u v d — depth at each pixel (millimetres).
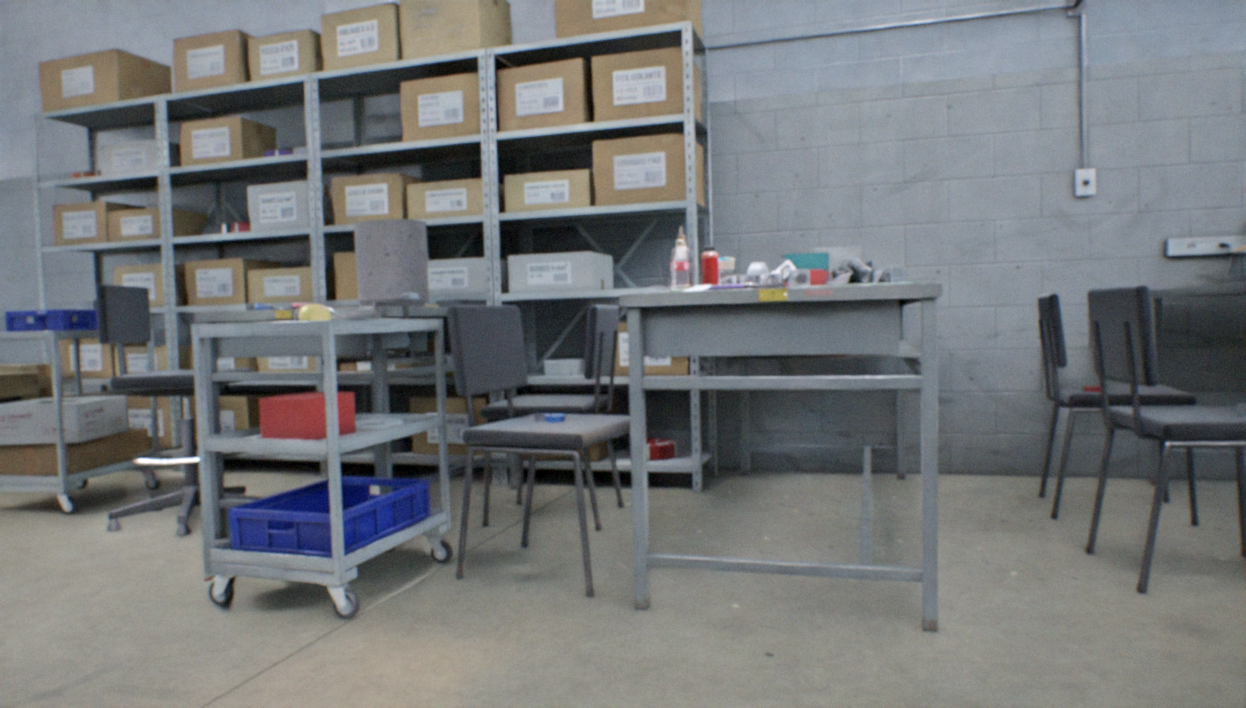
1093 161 3665
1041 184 3733
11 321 3612
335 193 4213
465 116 3949
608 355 3262
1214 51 3504
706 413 4250
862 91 3941
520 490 3525
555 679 1788
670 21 3624
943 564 2523
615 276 4354
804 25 4003
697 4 3857
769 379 2079
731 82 4122
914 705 1617
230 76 4343
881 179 3937
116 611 2280
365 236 3602
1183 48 3538
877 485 3722
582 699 1689
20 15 5496
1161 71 3567
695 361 3657
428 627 2116
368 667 1872
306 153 4198
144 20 5186
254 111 4758
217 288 4472
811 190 4036
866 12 3916
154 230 4572
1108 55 3625
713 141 4164
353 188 4183
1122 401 2899
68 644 2041
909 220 3910
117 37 5257
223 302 4466
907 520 3076
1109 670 1740
